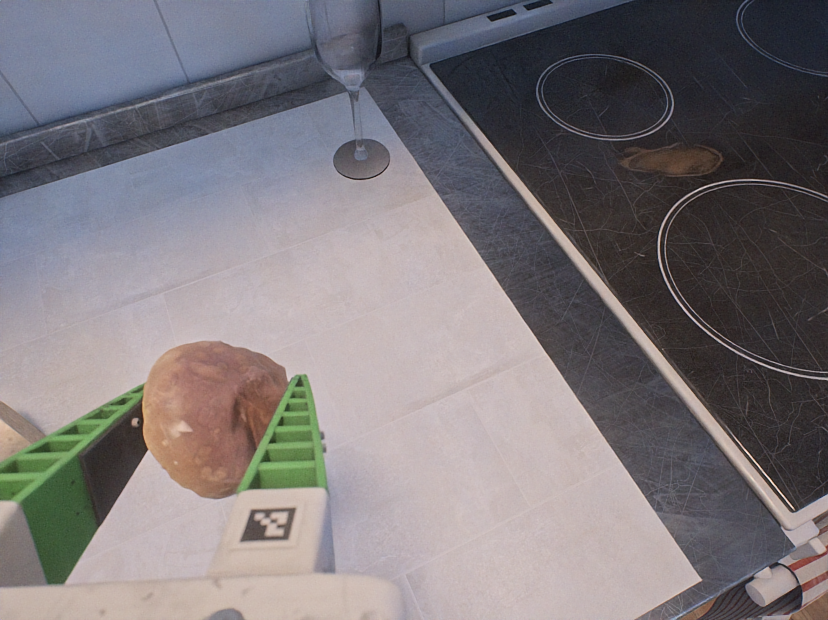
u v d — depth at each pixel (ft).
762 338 1.413
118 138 1.864
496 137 1.833
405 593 1.131
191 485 0.537
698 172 1.726
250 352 0.645
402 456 1.281
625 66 2.016
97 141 1.841
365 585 0.276
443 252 1.595
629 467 1.260
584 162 1.762
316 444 0.444
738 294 1.485
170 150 1.849
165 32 1.709
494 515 1.207
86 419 0.512
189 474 0.532
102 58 1.691
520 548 1.171
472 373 1.389
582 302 1.499
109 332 1.478
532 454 1.277
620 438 1.297
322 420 1.332
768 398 1.327
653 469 1.257
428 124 1.895
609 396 1.353
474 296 1.512
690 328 1.433
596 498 1.222
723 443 1.286
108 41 1.661
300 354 1.429
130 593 0.272
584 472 1.252
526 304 1.499
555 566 1.151
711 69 1.994
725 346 1.403
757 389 1.340
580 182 1.716
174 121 1.902
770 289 1.491
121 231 1.665
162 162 1.819
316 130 1.885
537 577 1.141
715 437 1.299
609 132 1.833
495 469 1.260
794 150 1.767
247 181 1.764
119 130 1.844
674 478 1.245
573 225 1.625
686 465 1.260
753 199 1.662
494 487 1.239
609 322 1.463
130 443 0.527
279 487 0.417
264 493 0.377
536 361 1.403
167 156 1.833
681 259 1.551
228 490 0.555
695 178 1.713
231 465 0.553
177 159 1.825
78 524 0.444
